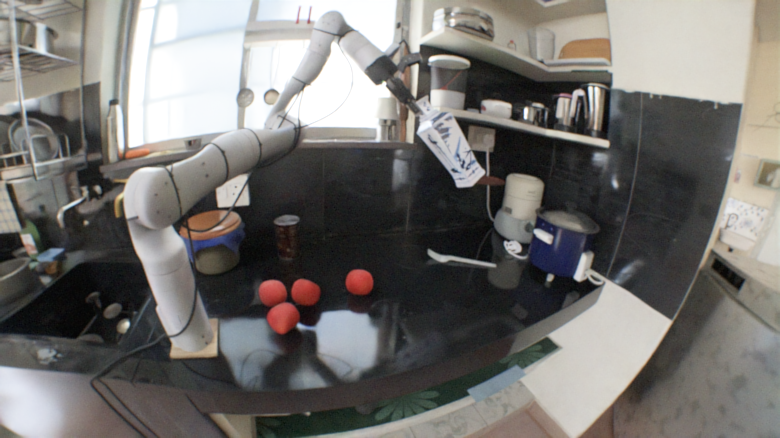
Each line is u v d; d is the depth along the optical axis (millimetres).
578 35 703
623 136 565
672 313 397
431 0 733
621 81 518
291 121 596
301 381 360
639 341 493
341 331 492
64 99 338
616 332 591
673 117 376
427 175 968
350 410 603
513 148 1070
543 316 540
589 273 603
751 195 893
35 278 291
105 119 474
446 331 509
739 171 988
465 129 958
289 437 478
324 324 506
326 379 373
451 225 1082
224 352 377
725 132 240
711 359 300
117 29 394
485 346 466
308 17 652
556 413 760
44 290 279
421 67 820
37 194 359
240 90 672
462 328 517
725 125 236
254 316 493
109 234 572
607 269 660
